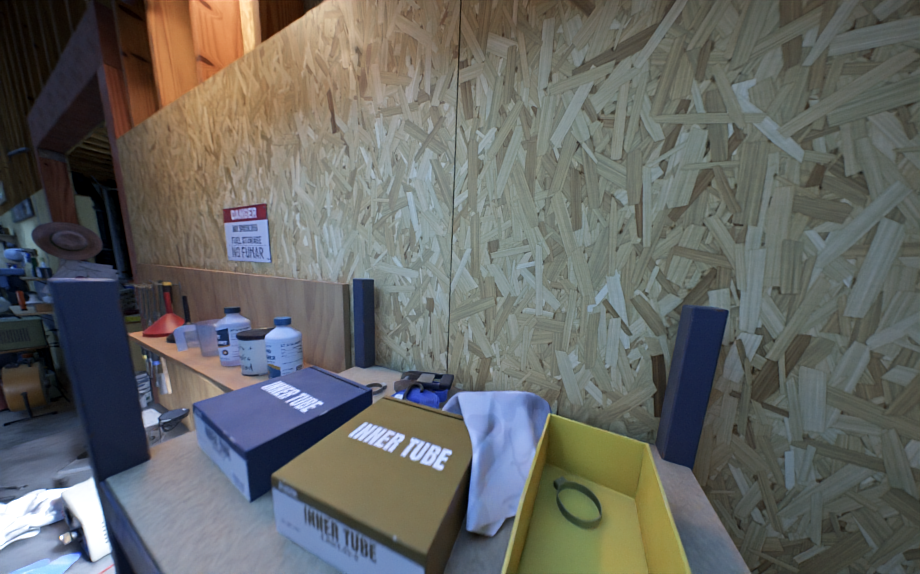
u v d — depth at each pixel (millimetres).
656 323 353
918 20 233
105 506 249
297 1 744
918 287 252
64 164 2373
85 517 677
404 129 497
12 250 3322
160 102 1005
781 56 272
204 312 996
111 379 250
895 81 242
